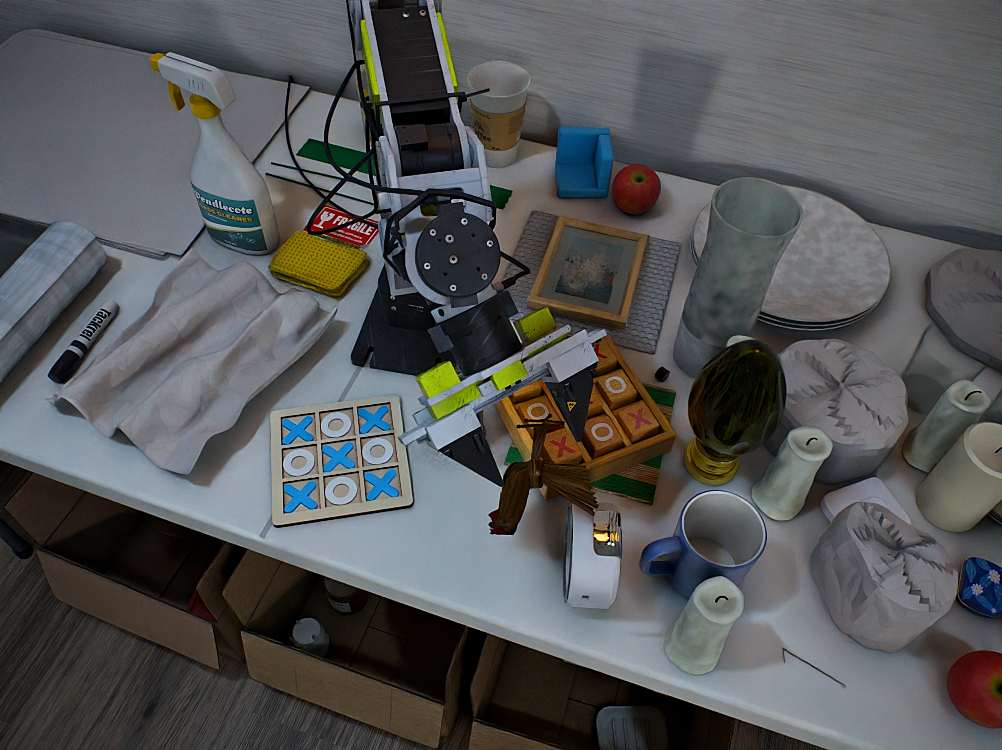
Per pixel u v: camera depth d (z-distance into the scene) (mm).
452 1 1187
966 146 1098
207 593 1264
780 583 846
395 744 1425
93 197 1166
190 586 1584
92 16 1434
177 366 971
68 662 1490
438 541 863
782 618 823
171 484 893
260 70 1404
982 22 975
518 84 1193
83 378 905
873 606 747
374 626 1549
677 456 937
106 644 1513
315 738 1426
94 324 1005
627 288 1066
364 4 715
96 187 1180
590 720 1456
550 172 1243
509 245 1142
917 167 1145
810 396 900
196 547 1634
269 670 1362
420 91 689
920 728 760
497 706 1462
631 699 1477
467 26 1210
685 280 1111
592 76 1206
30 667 1482
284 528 866
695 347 961
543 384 949
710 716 1268
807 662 794
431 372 664
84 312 1041
